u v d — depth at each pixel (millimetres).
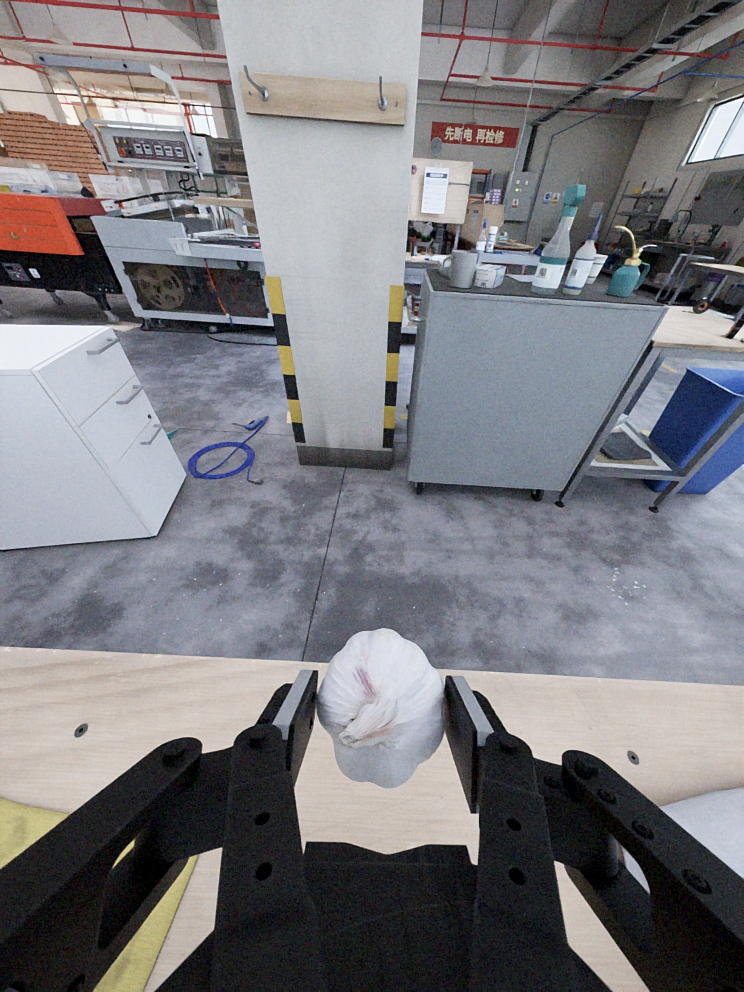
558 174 8637
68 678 234
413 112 856
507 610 1138
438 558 1292
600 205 9031
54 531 1179
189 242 2792
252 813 57
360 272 1105
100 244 2782
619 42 6428
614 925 64
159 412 2026
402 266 1090
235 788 62
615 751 219
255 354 2871
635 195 7523
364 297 1157
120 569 1177
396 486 1612
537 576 1253
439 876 54
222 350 2900
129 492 1134
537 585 1222
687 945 53
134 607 1073
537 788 72
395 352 1282
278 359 2811
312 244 1056
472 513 1497
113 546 1250
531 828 57
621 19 5808
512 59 6174
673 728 231
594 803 71
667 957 55
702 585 1264
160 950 153
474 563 1283
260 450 1780
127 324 3285
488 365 1086
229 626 1042
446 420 1236
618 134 8121
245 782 64
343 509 1470
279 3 751
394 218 1005
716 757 220
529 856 52
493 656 1016
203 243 2866
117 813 61
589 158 8419
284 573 1201
